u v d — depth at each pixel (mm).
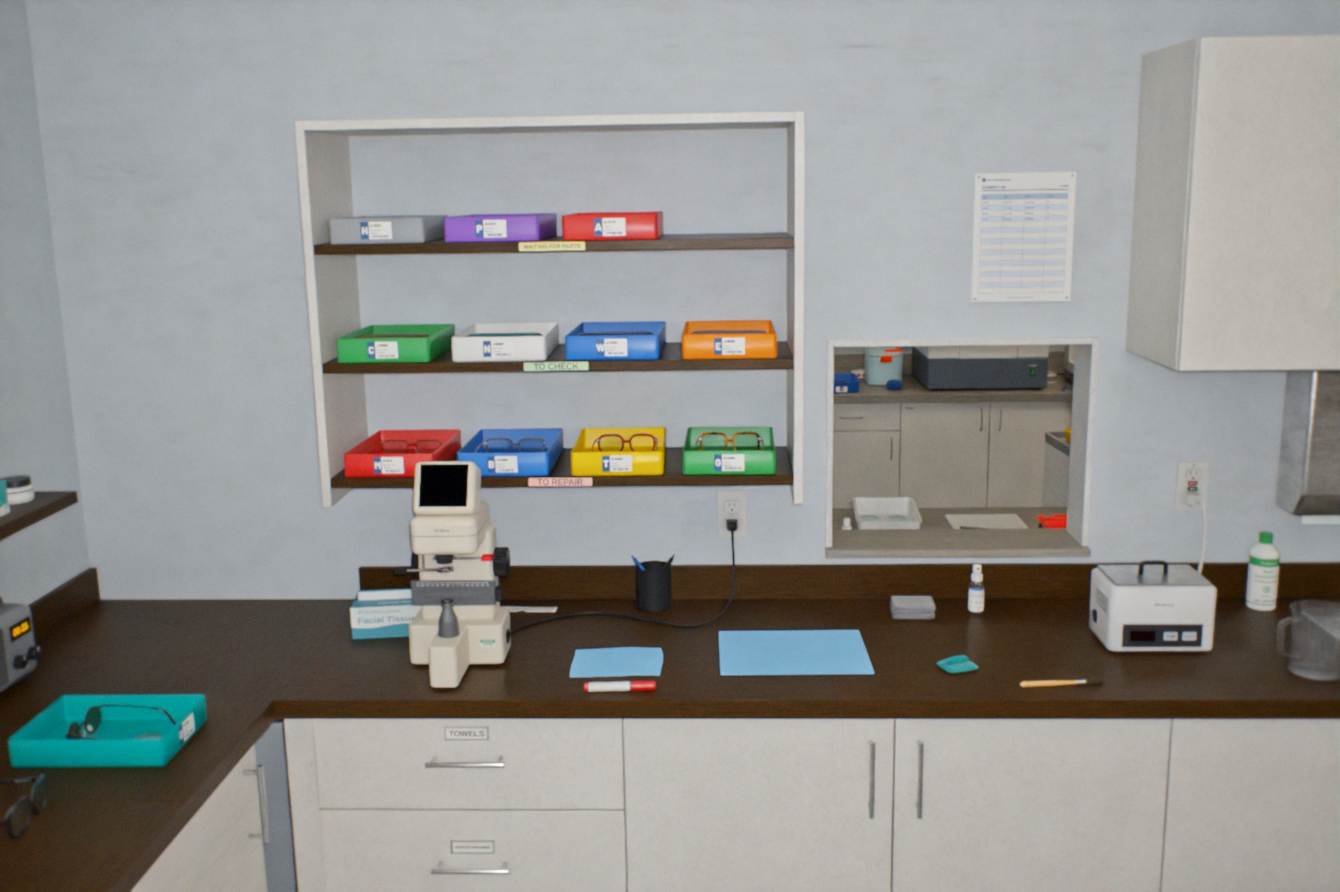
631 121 2412
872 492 5704
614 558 2902
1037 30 2635
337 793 2419
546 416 2841
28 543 2695
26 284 2696
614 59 2679
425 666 2513
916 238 2731
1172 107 2461
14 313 2649
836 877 2415
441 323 2807
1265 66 2321
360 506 2900
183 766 2091
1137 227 2674
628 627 2717
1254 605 2764
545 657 2551
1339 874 2374
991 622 2710
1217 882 2387
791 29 2654
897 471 5680
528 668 2494
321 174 2543
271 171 2754
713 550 2889
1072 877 2396
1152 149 2577
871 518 3520
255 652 2606
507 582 2903
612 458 2556
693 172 2720
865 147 2696
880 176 2707
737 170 2716
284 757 3034
